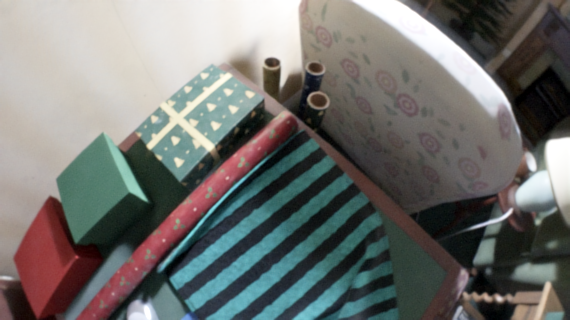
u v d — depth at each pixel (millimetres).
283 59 810
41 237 241
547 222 481
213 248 360
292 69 920
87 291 290
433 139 449
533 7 971
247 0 471
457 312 719
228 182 369
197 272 340
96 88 324
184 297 320
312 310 319
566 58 871
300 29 585
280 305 332
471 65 332
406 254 382
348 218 399
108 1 230
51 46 192
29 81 185
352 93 612
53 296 210
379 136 652
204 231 369
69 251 246
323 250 374
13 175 220
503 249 697
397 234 396
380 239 375
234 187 375
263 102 427
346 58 516
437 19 2085
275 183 414
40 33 160
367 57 451
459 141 378
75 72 263
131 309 278
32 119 224
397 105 484
